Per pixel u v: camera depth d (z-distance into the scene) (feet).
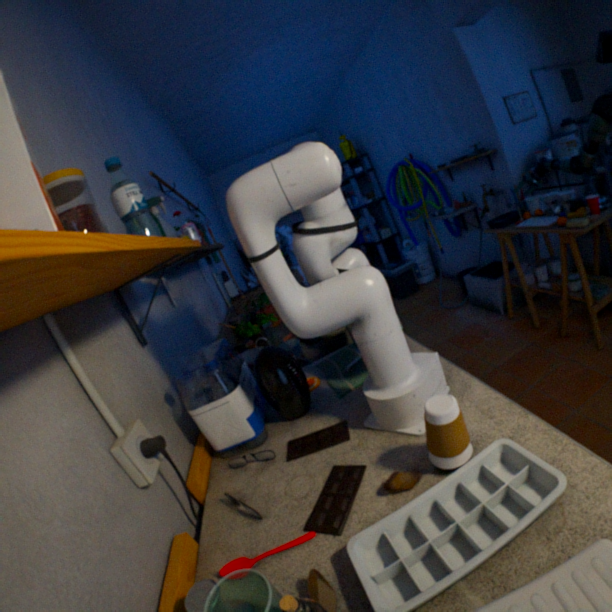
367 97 11.379
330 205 1.711
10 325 1.002
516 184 7.025
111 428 1.489
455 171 9.022
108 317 2.006
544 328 6.538
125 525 1.215
